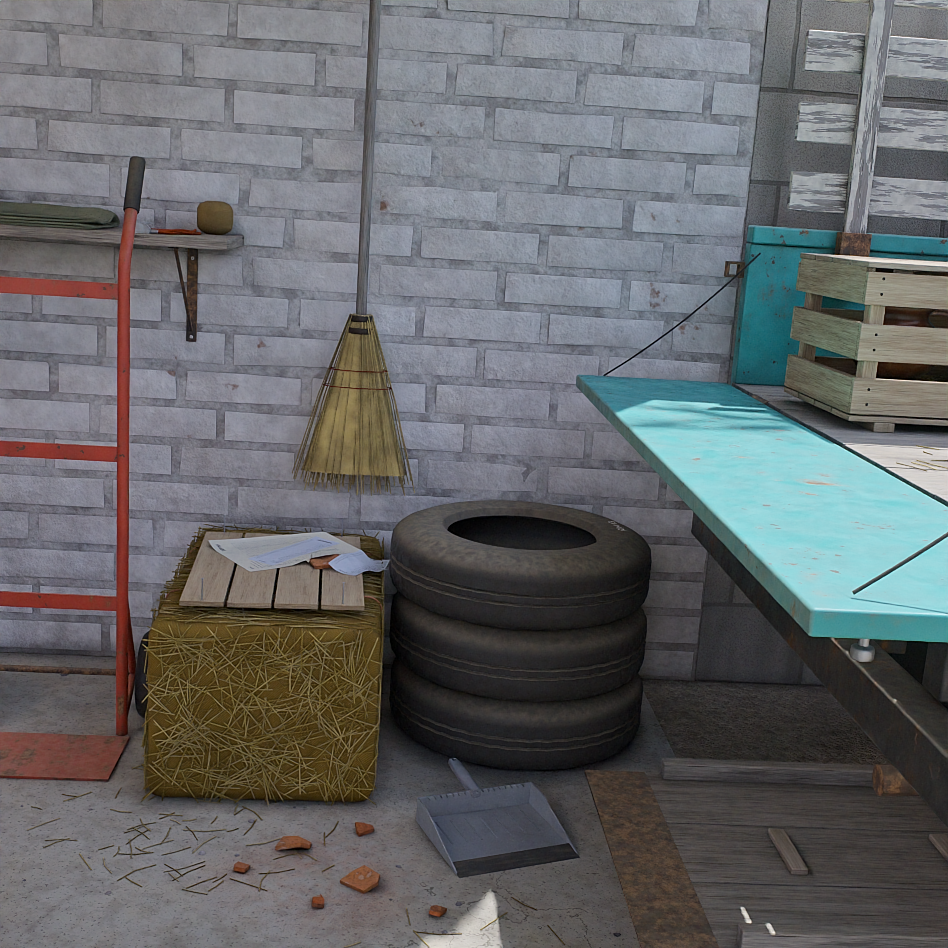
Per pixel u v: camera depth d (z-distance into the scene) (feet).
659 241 9.593
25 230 8.387
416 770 8.428
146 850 7.188
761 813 7.523
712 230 9.585
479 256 9.532
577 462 9.943
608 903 6.956
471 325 9.646
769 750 9.137
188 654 7.549
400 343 9.662
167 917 6.543
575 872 7.259
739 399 8.524
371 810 7.835
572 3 9.176
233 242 8.788
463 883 7.062
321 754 7.762
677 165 9.461
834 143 8.928
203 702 7.619
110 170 9.261
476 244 9.511
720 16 9.241
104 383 9.592
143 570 9.935
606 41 9.234
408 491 9.921
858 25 9.302
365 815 7.766
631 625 8.635
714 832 7.251
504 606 8.041
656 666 10.357
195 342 9.563
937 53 8.833
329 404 9.466
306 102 9.214
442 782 8.278
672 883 6.654
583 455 9.934
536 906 6.878
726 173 9.492
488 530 9.743
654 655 10.332
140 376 9.595
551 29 9.199
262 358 9.614
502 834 7.618
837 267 7.714
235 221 9.377
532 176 9.421
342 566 8.542
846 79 9.384
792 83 9.369
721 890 6.626
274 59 9.135
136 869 6.982
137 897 6.709
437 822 7.717
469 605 8.106
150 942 6.318
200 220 9.045
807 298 8.362
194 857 7.147
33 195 9.268
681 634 10.307
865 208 8.943
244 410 9.710
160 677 7.564
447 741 8.472
